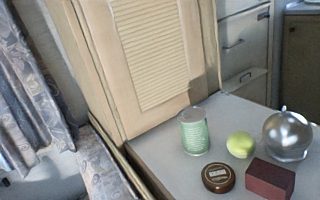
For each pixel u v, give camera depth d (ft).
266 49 4.748
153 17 1.901
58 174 3.109
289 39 4.752
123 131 2.177
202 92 2.451
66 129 2.377
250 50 4.482
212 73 2.574
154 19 1.909
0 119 2.152
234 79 4.315
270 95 5.335
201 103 2.573
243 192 1.467
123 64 1.882
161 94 2.201
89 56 1.765
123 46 1.851
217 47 2.488
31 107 2.508
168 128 2.285
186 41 2.130
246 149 1.607
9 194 2.841
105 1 1.652
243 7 4.011
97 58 1.822
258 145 1.803
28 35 2.152
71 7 1.593
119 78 1.903
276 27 4.662
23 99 2.385
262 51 4.697
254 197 1.419
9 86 2.327
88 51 1.749
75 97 2.900
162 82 2.162
